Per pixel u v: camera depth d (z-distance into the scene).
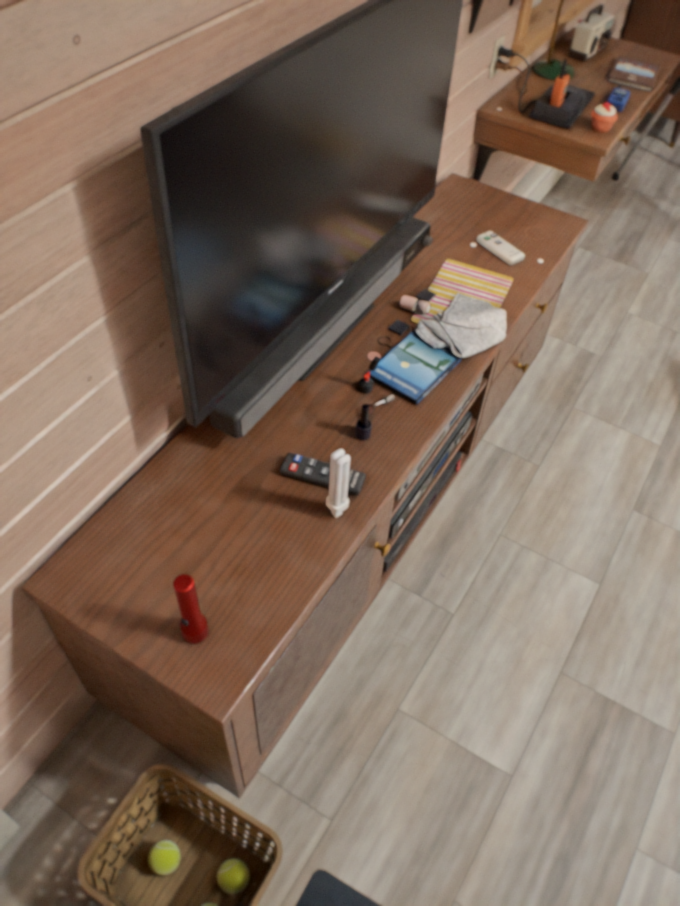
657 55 2.629
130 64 1.024
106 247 1.146
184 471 1.474
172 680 1.198
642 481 2.298
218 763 1.417
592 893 1.556
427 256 1.972
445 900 1.539
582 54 2.530
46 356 1.136
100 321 1.212
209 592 1.304
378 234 1.706
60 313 1.122
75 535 1.367
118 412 1.361
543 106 2.188
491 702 1.825
